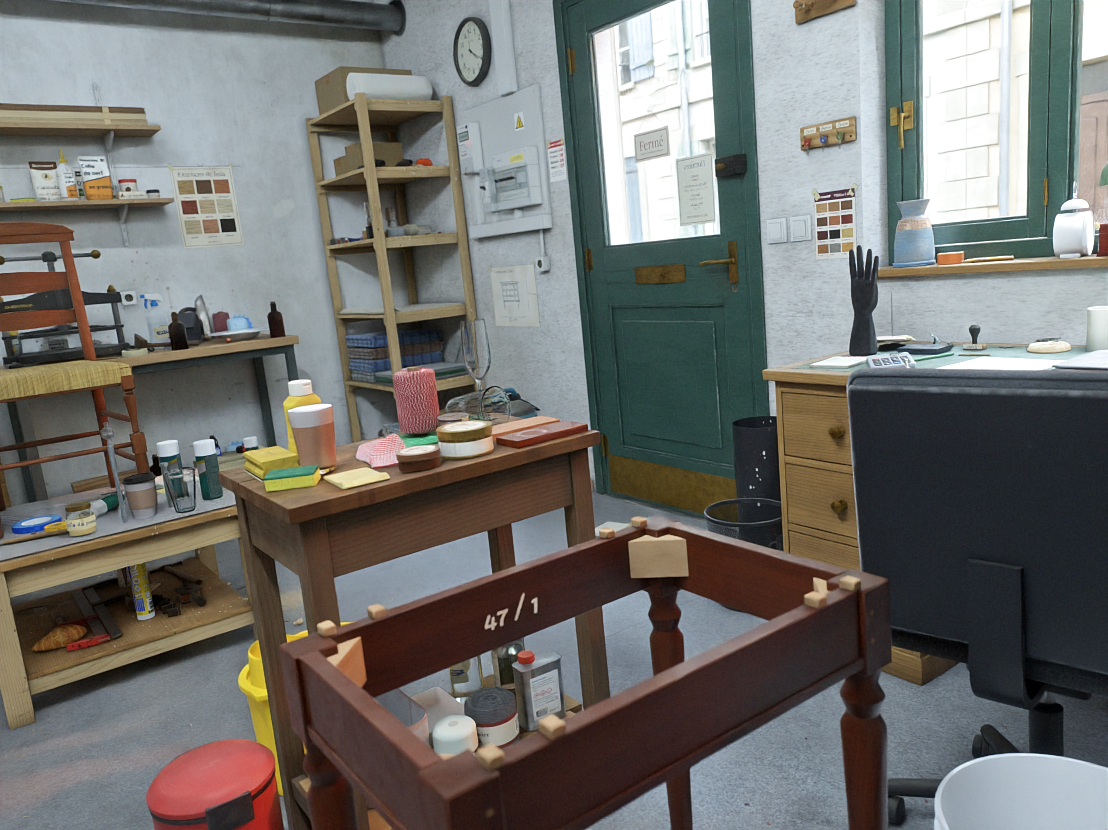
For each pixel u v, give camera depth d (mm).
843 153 2687
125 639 2541
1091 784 1206
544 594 1192
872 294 2324
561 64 3677
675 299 3401
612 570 1262
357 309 4691
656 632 1329
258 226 4627
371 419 5108
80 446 4232
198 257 4466
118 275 4260
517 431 1653
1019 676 1247
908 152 2652
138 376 4352
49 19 4009
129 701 2438
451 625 1108
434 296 4991
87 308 4195
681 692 840
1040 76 2324
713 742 871
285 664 995
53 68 4033
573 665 2379
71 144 4099
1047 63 2305
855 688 1039
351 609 2932
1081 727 1894
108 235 4220
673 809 1381
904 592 1351
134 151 4253
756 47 2877
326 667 934
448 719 1611
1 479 3626
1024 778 1240
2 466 2503
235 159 4529
